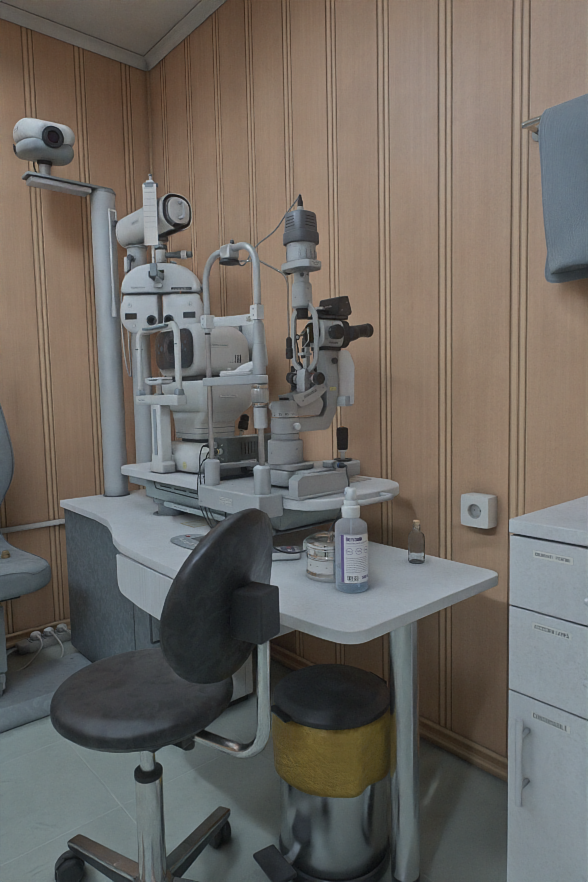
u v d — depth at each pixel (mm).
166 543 1655
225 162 2369
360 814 1233
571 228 1260
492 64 1483
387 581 1285
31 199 2475
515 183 1459
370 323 1849
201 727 978
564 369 1400
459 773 1620
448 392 1649
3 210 2406
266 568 1006
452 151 1590
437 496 1703
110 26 2498
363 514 1930
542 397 1446
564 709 1011
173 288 2150
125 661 1159
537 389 1454
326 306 1637
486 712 1630
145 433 2351
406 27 1670
